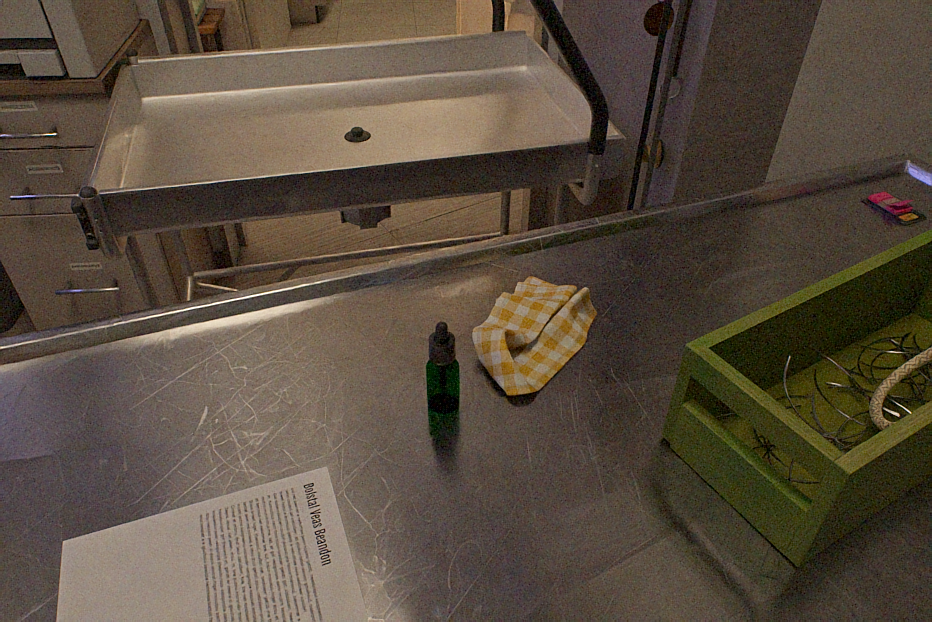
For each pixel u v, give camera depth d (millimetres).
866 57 1042
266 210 1204
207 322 718
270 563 510
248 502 550
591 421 617
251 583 498
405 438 601
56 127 1538
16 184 1612
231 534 528
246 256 2342
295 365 670
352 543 524
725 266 798
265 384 650
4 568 509
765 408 484
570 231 829
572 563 512
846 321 644
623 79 1385
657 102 1210
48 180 1613
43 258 1741
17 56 1421
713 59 1020
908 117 1112
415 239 2429
